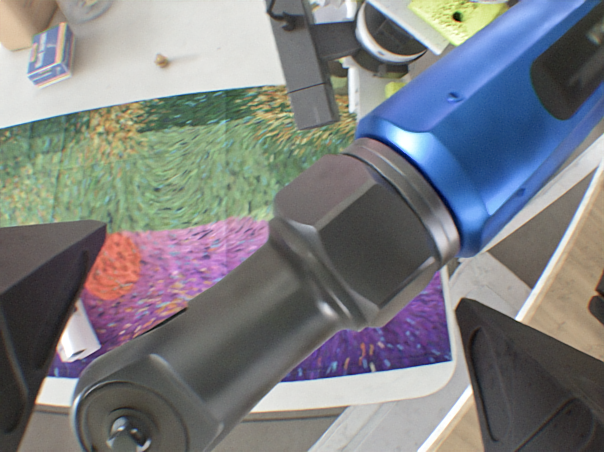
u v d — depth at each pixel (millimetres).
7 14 449
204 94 480
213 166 451
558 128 85
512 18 96
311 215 84
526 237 1196
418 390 381
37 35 482
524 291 997
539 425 67
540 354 79
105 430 81
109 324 399
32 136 468
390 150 88
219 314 85
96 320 400
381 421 817
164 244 425
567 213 1220
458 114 82
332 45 305
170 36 512
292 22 298
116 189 444
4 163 457
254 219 433
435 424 812
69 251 75
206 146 459
